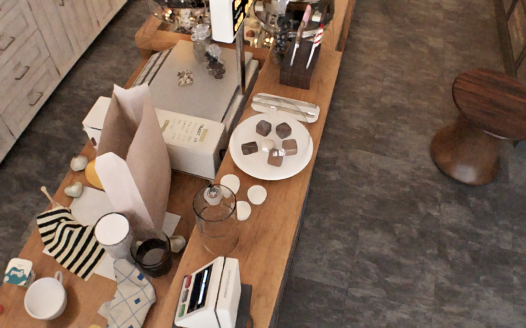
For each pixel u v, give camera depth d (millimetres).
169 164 1067
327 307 1844
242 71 1107
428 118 2501
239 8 881
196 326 699
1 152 2156
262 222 856
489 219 2102
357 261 1972
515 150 2372
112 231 875
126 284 945
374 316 1819
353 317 1817
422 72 2740
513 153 2358
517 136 1838
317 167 2282
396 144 2381
